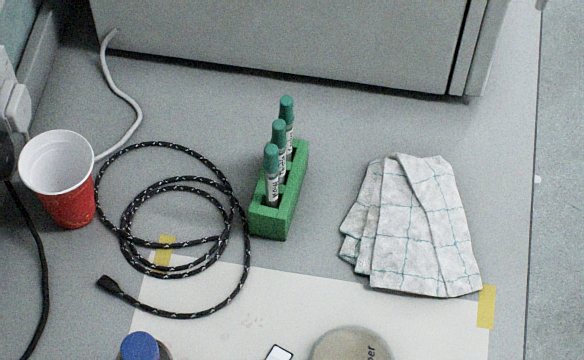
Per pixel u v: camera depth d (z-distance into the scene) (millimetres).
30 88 1212
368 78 1235
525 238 1159
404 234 1127
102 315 1109
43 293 1116
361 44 1182
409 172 1158
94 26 1313
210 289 1125
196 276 1133
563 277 2126
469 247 1138
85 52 1292
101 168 1198
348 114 1245
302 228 1165
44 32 1233
